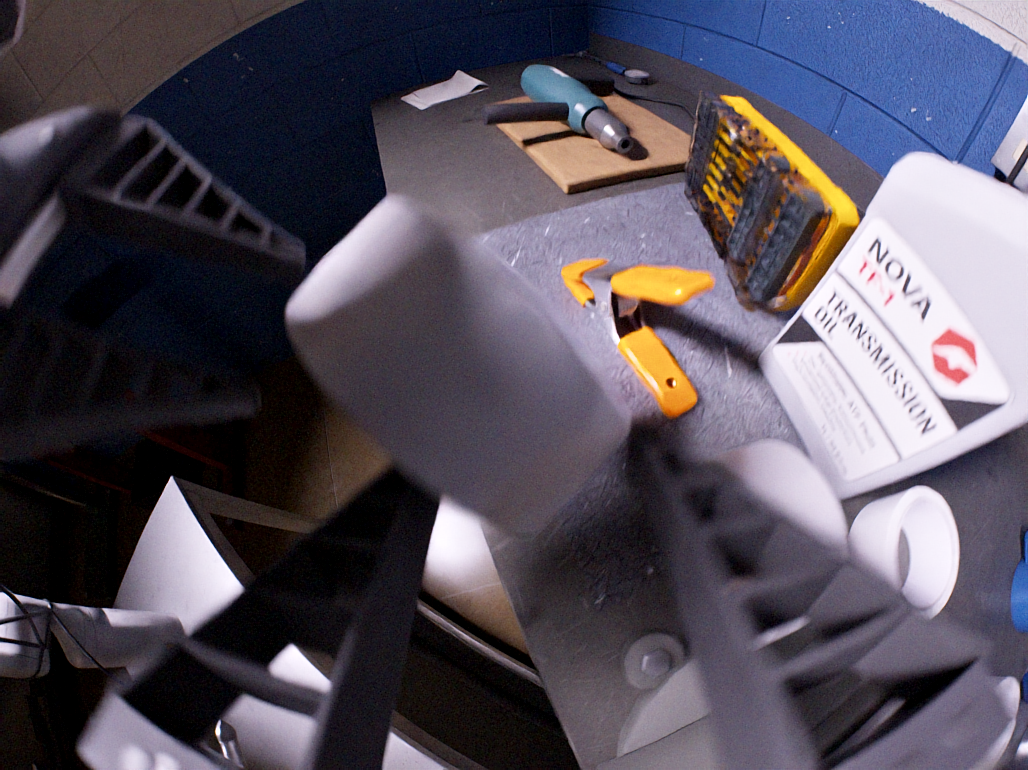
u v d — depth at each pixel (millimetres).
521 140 442
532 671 719
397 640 50
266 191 824
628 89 584
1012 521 128
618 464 237
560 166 392
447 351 61
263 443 1244
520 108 375
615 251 332
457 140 501
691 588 51
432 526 80
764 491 124
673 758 108
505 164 440
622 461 237
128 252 681
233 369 1330
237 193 777
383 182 987
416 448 61
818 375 190
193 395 59
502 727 565
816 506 112
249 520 651
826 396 187
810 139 384
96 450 1181
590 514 223
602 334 287
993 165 125
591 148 411
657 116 463
